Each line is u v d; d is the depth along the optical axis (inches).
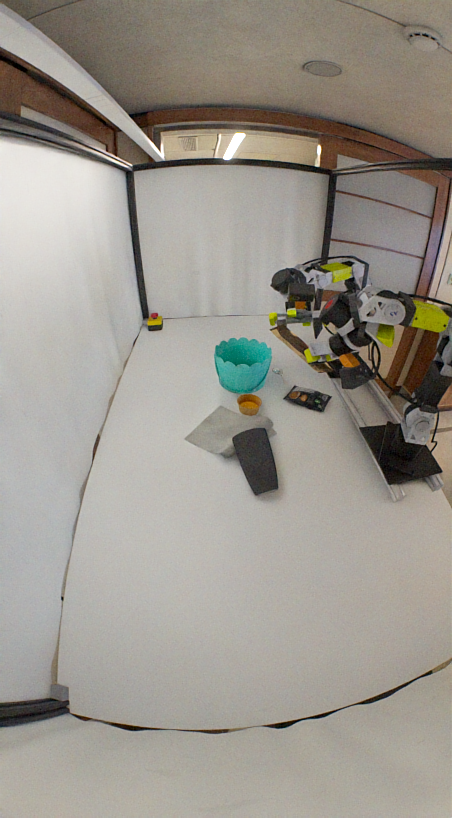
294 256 48.50
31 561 14.08
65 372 22.90
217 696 11.52
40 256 16.75
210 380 38.26
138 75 17.45
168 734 8.35
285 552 20.33
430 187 42.73
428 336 74.12
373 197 46.97
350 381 21.49
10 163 9.49
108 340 34.62
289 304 28.36
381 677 11.29
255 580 18.58
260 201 40.51
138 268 46.35
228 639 14.99
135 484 25.29
